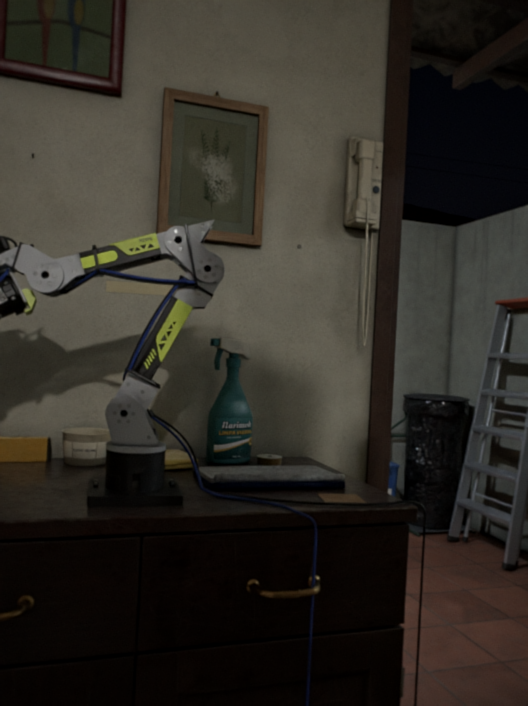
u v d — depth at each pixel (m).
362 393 1.489
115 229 1.297
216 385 1.372
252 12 1.387
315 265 1.445
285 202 1.419
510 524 3.102
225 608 0.892
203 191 1.349
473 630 2.362
